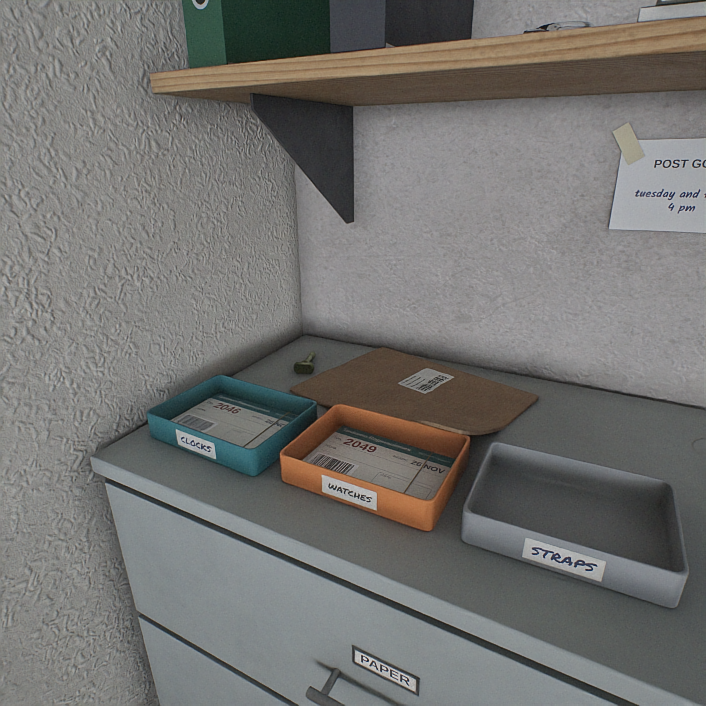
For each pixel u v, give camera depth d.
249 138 0.721
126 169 0.555
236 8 0.494
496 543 0.420
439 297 0.787
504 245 0.712
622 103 0.591
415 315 0.818
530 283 0.713
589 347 0.705
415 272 0.792
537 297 0.716
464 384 0.718
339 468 0.526
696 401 0.664
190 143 0.628
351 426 0.606
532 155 0.655
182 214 0.637
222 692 0.611
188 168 0.632
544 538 0.398
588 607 0.375
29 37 0.446
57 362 0.524
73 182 0.505
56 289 0.509
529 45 0.364
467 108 0.673
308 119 0.652
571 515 0.463
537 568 0.410
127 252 0.575
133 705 0.715
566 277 0.688
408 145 0.728
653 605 0.376
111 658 0.663
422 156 0.724
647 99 0.578
